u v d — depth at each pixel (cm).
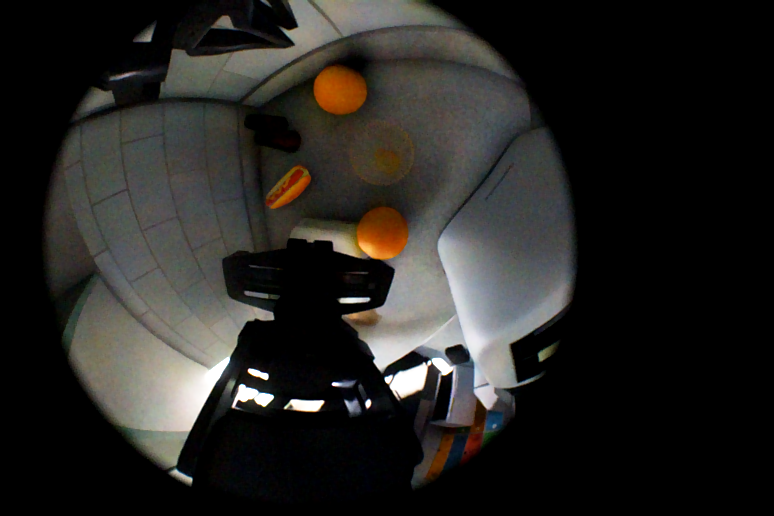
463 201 11.8
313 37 5.8
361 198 22.9
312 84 16.6
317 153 24.1
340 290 10.4
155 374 10.1
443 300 18.2
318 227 26.0
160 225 20.0
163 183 18.0
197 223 27.9
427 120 10.4
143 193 14.8
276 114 24.8
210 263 33.7
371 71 10.2
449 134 9.3
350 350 5.3
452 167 11.2
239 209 37.0
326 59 10.1
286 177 26.4
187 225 25.8
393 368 116.2
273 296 61.3
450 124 8.4
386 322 29.8
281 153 29.5
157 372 11.1
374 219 16.6
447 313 17.9
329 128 20.2
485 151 6.5
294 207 34.5
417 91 8.6
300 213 34.0
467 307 5.4
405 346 28.0
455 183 11.8
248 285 10.3
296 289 6.5
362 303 10.9
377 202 21.3
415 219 18.1
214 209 30.7
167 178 18.4
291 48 8.0
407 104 10.8
